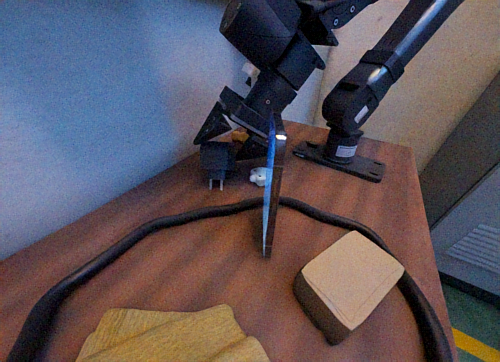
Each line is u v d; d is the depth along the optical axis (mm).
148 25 272
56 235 248
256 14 183
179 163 390
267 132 277
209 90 412
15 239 230
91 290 196
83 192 270
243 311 184
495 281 876
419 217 289
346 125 325
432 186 1028
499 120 747
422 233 265
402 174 381
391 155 443
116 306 185
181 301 190
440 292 205
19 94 197
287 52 229
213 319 159
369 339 171
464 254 872
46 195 239
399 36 282
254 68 290
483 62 886
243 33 194
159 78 309
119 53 253
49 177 235
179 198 308
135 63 273
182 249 235
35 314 163
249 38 198
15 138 204
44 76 206
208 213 271
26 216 231
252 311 184
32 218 236
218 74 419
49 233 254
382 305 192
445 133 1074
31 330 153
